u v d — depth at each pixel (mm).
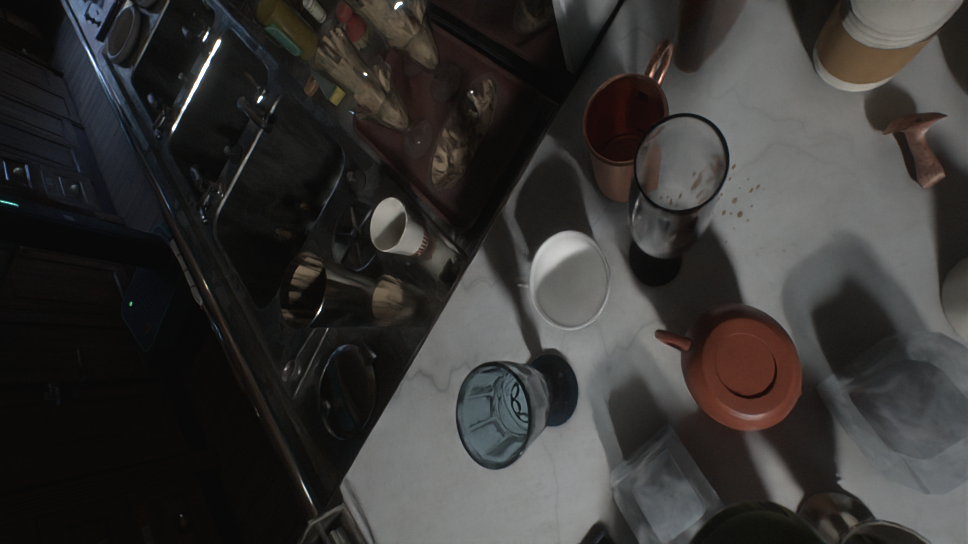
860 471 310
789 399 274
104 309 2121
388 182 733
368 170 762
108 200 2893
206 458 1887
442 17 722
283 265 1063
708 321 306
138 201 2745
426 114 719
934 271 313
